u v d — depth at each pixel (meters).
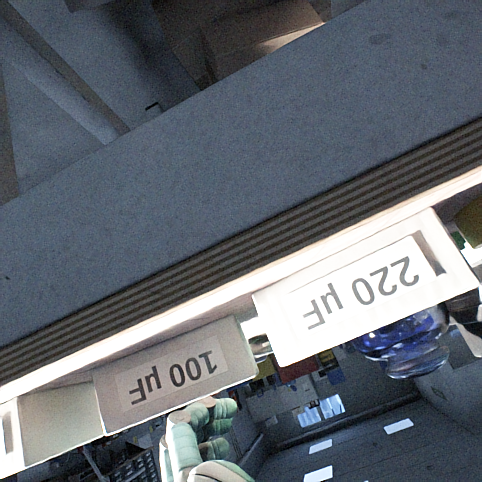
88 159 0.170
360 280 0.135
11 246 0.169
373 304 0.131
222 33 0.667
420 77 0.132
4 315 0.159
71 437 0.184
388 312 0.129
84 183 0.166
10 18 0.376
